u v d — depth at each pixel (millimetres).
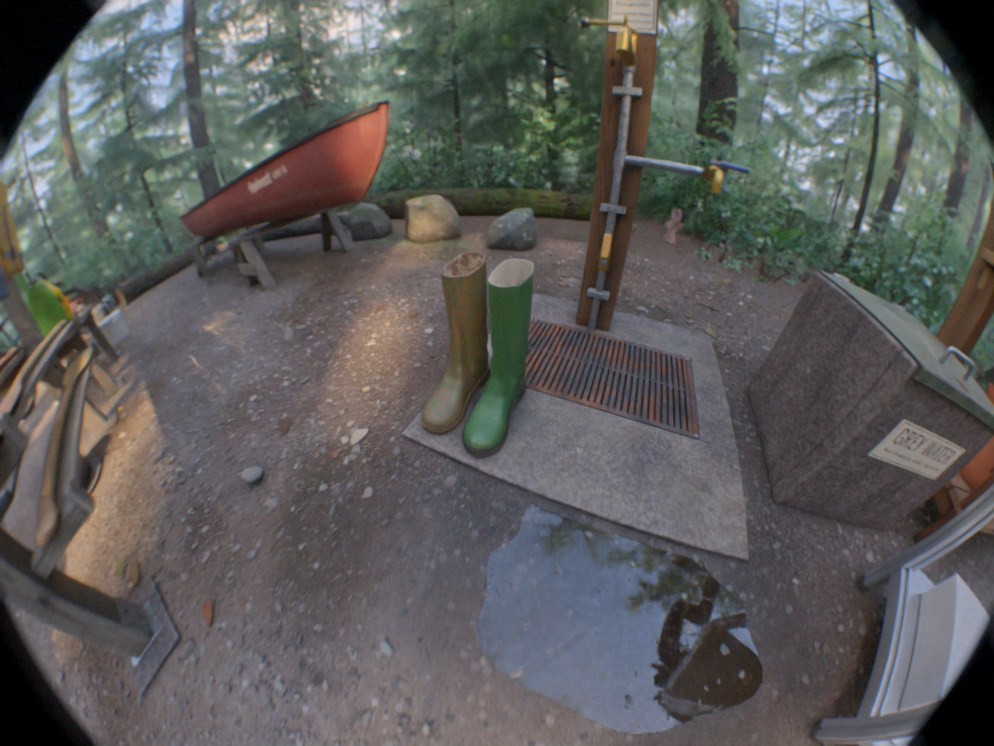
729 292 1462
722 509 502
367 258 1962
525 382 780
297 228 3122
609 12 390
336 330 1137
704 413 718
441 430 678
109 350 1080
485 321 714
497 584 445
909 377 207
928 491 229
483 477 616
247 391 840
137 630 202
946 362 188
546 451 650
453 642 368
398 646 358
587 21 389
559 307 1198
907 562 188
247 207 1319
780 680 229
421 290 1409
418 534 517
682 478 572
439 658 347
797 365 540
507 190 2905
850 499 374
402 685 308
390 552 488
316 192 1251
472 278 585
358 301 1355
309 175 1149
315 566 447
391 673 323
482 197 2954
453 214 2170
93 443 568
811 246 2458
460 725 267
